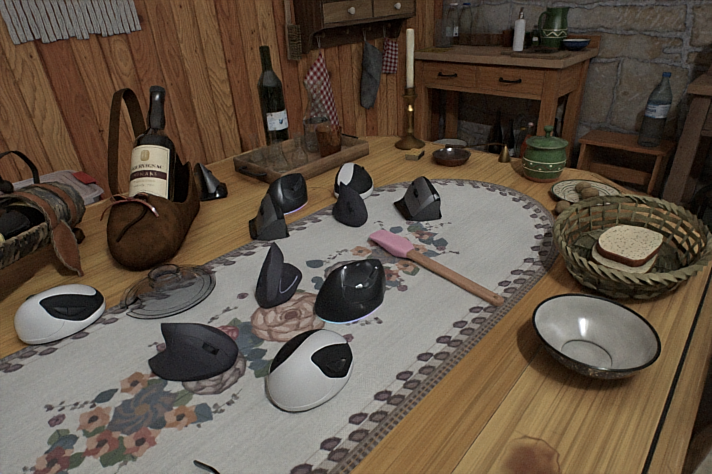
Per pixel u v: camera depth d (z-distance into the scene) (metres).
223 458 0.464
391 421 0.494
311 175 1.149
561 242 0.692
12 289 0.771
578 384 0.525
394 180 1.109
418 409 0.506
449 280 0.713
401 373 0.553
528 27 2.492
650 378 0.527
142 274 0.791
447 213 0.930
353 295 0.636
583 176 1.065
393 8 2.234
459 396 0.519
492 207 0.943
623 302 0.650
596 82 2.362
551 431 0.472
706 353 0.559
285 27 1.989
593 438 0.463
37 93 1.447
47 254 0.874
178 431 0.497
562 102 2.521
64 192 0.834
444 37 2.872
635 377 0.529
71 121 1.538
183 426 0.502
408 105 1.281
